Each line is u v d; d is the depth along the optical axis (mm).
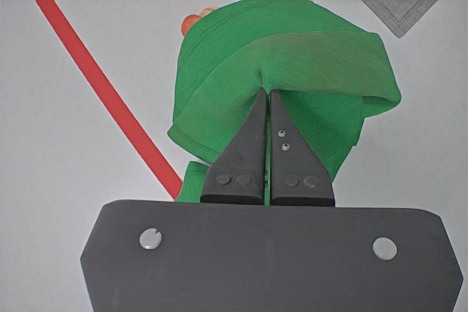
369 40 148
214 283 53
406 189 198
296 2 174
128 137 206
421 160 196
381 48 149
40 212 217
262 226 63
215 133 190
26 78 207
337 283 51
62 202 214
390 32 188
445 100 190
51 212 216
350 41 146
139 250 60
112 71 202
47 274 222
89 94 205
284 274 53
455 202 197
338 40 145
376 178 199
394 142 196
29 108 209
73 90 205
